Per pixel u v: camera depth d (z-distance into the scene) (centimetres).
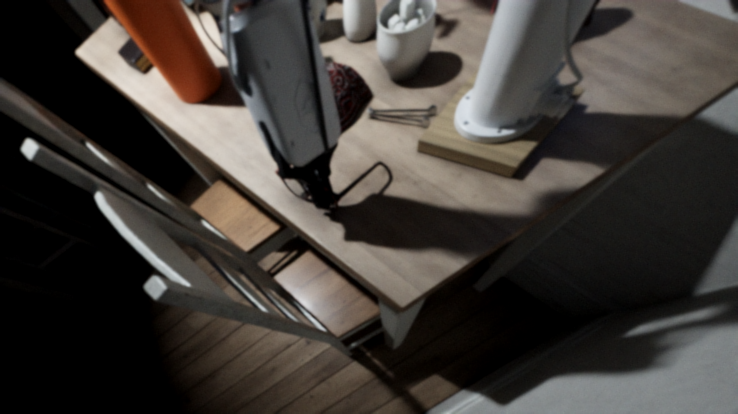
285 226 69.7
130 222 27.1
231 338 120.4
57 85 152.8
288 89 19.6
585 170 28.5
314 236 34.2
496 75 23.7
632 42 28.8
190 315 126.0
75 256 144.4
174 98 41.2
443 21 33.4
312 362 111.6
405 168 32.6
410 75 33.1
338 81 31.4
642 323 59.7
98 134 149.9
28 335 146.0
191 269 29.0
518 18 19.8
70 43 161.5
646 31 28.6
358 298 62.9
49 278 146.7
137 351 130.2
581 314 86.4
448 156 31.1
